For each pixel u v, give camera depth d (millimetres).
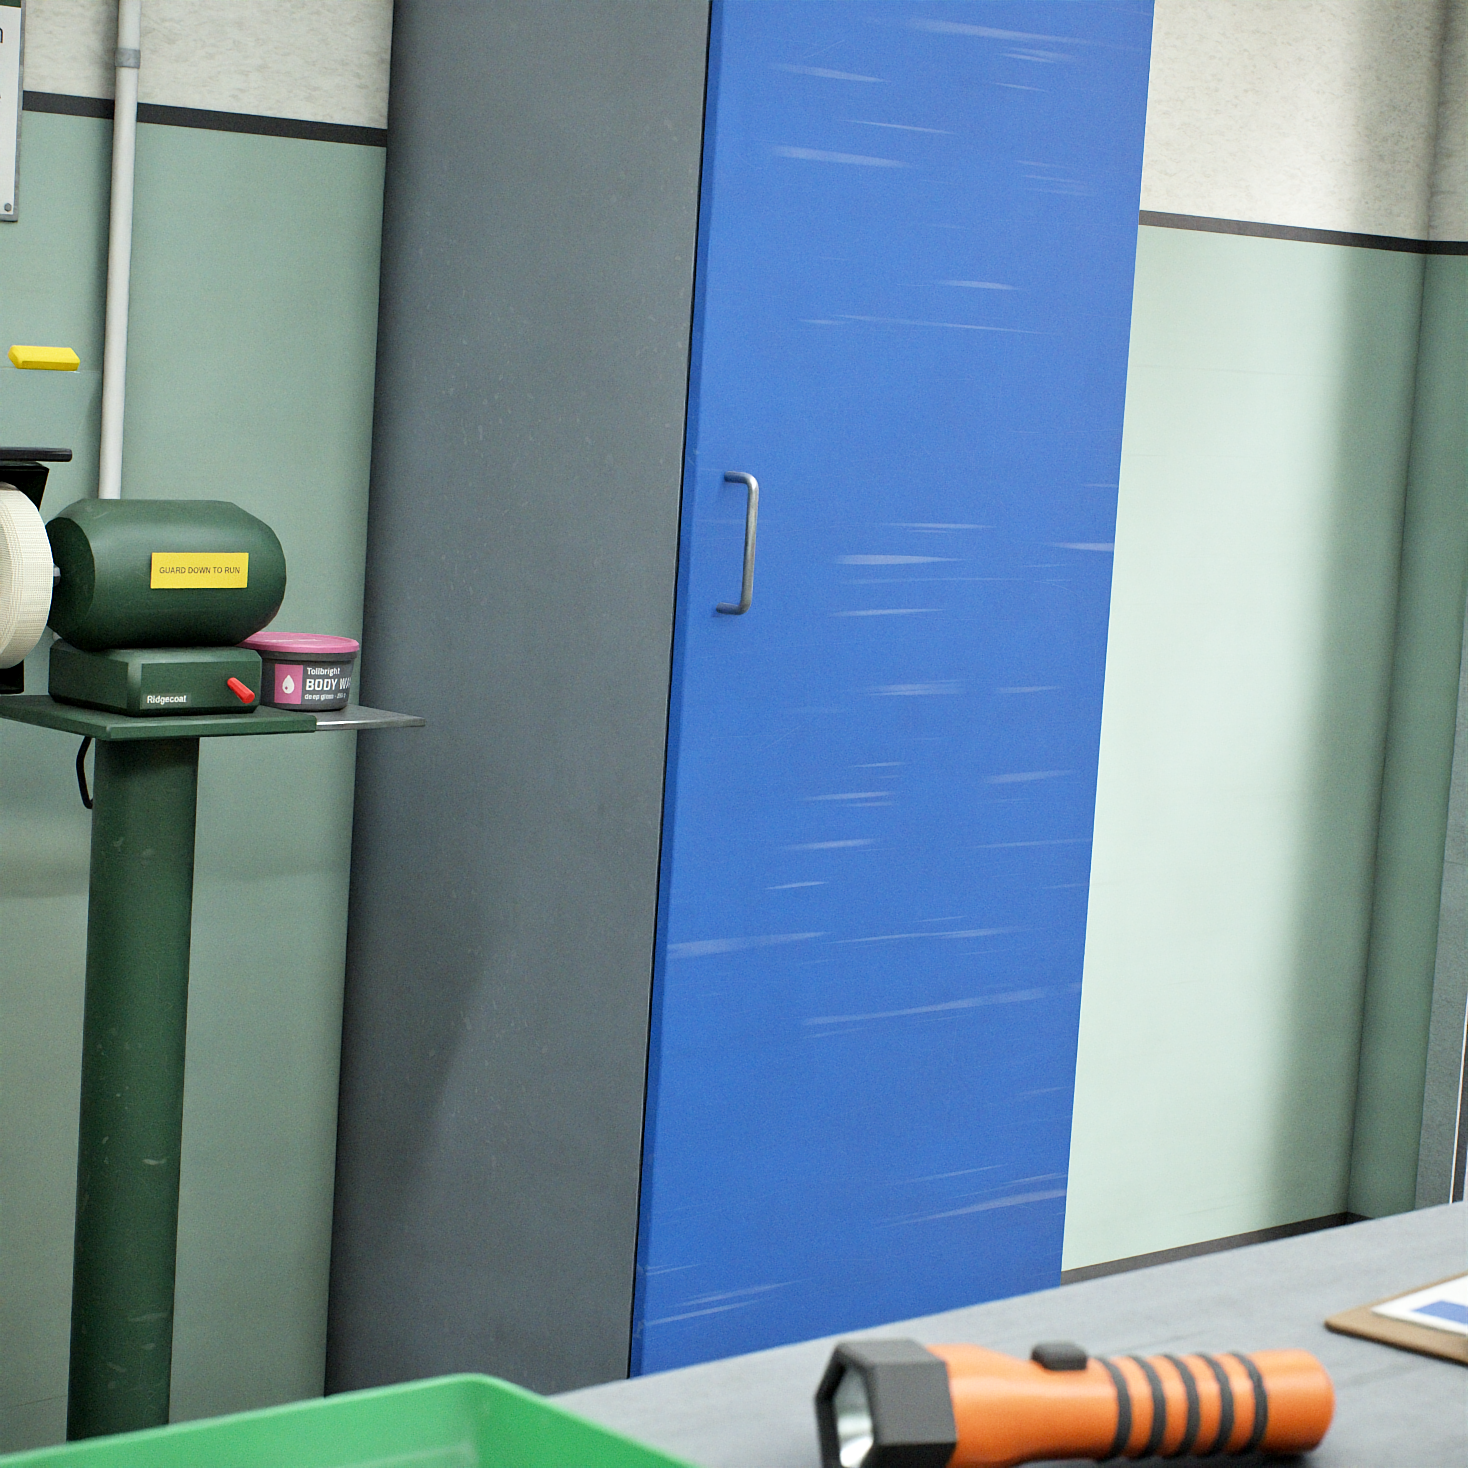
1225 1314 1489
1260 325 4546
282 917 3576
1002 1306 1480
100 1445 1089
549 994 3414
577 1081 3389
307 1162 3637
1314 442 4654
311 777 3580
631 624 3314
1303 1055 4804
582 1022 3381
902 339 3414
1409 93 4706
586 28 3330
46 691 3350
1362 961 4872
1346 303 4665
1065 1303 1491
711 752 3305
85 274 3323
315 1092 3633
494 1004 3472
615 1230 3358
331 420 3542
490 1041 3478
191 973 3506
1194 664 4538
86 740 3211
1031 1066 3679
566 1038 3399
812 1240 3482
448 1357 3541
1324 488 4681
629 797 3324
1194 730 4555
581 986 3381
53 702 3126
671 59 3249
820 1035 3454
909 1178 3569
